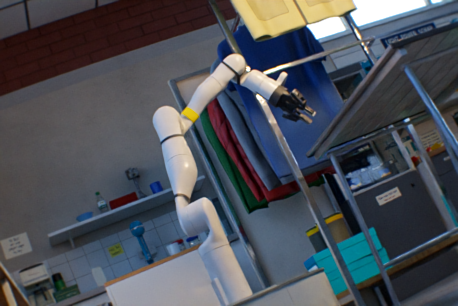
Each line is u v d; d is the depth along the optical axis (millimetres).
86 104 5547
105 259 5147
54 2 5494
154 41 5842
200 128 3776
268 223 3660
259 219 3659
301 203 3729
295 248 3639
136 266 5171
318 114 3102
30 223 5144
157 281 3699
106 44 5758
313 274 1902
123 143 5490
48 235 4841
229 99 3230
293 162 2647
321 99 3142
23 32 5667
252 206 3488
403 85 2130
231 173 3528
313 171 3171
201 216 2074
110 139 5483
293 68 3139
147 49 5806
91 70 5655
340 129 2204
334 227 3340
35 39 5664
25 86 5508
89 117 5514
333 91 3130
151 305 3659
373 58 2869
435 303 2893
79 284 5048
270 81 2450
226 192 3649
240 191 3504
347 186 2384
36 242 5103
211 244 2053
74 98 5547
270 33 2689
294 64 2683
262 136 3001
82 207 5259
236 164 3354
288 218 3688
